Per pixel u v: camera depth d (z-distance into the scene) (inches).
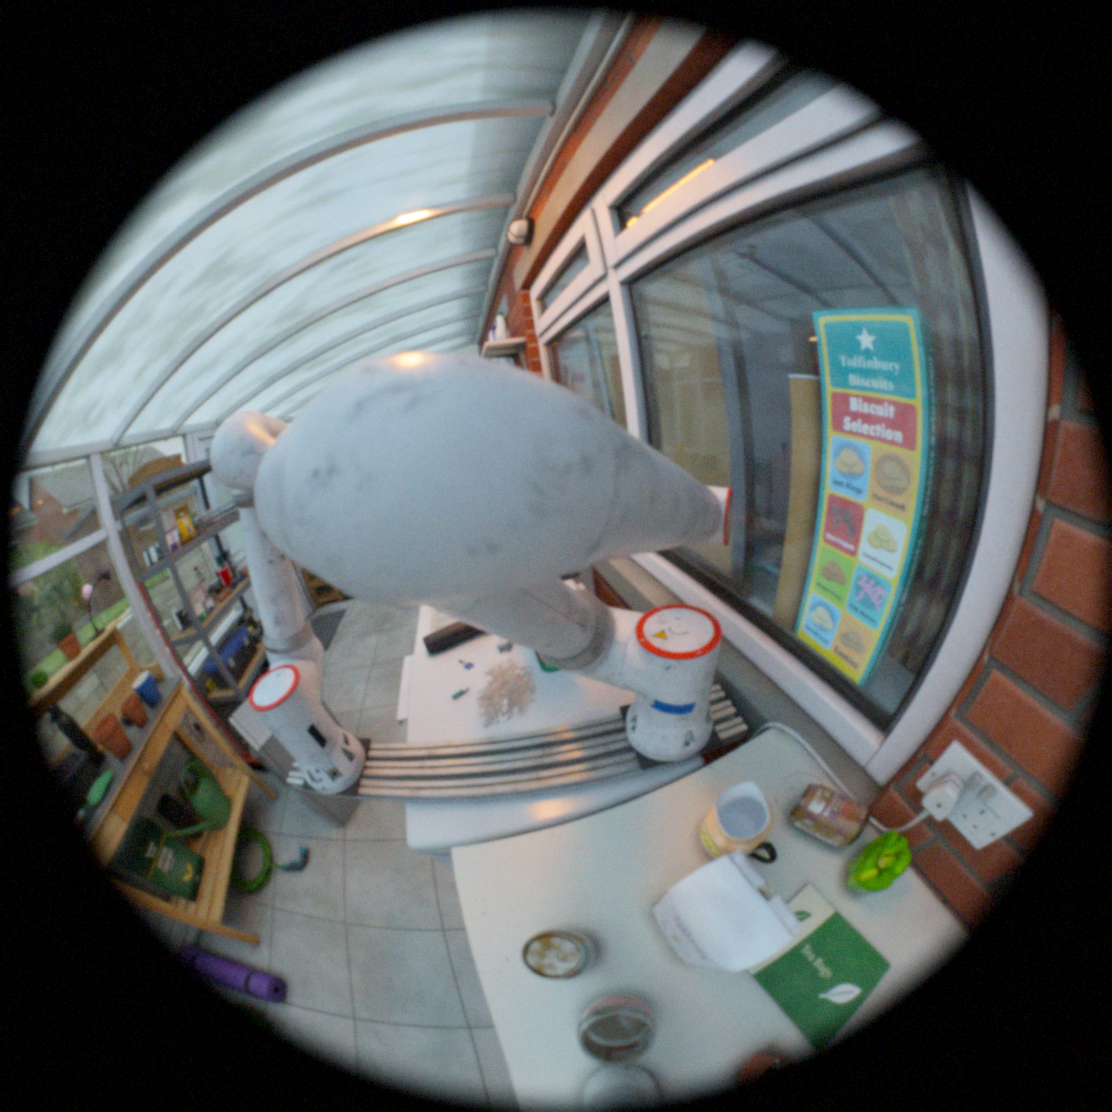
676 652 15.35
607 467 4.64
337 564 4.01
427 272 49.65
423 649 33.88
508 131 16.10
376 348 87.45
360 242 28.07
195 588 42.86
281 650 17.71
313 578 121.23
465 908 9.83
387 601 4.77
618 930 8.45
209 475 57.82
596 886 10.99
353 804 42.96
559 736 21.30
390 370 3.64
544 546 4.42
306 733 15.23
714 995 3.69
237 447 10.25
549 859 12.71
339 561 3.96
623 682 17.63
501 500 3.81
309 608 113.26
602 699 25.36
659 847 12.49
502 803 17.83
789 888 7.77
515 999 4.83
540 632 13.54
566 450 4.12
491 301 80.37
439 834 15.54
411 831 15.53
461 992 13.98
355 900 25.34
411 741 22.78
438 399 3.49
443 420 3.47
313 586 114.88
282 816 36.54
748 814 12.41
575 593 16.00
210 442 56.95
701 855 11.45
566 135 14.20
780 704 19.02
